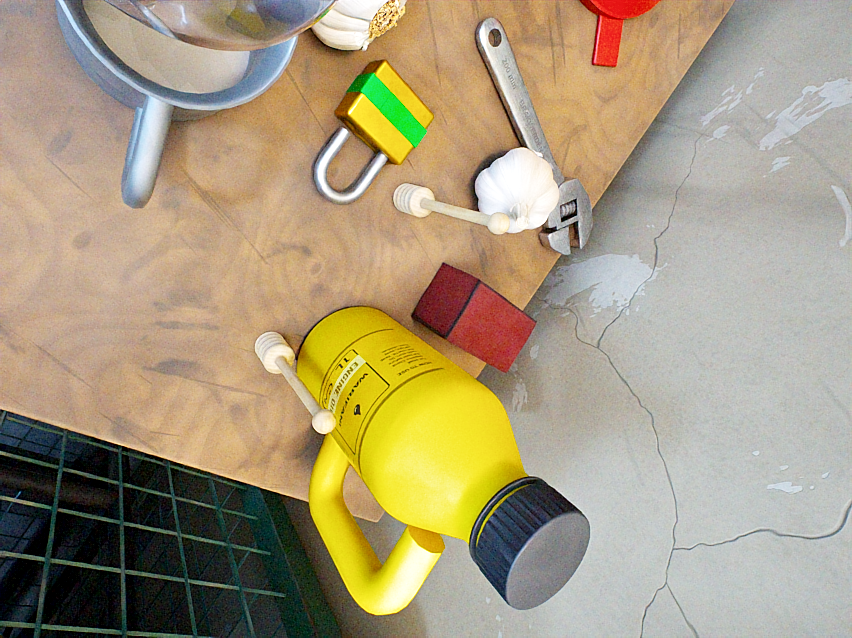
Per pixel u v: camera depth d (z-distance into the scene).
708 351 0.356
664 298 0.399
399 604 0.250
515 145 0.387
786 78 0.424
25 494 0.926
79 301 0.268
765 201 0.383
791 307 0.334
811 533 0.272
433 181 0.359
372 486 0.248
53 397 0.277
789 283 0.342
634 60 0.423
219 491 0.711
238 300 0.313
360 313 0.340
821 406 0.297
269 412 0.350
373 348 0.292
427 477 0.227
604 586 0.326
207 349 0.313
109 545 0.530
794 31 0.443
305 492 0.390
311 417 0.370
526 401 0.438
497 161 0.354
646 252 0.432
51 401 0.277
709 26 0.458
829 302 0.321
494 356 0.377
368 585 0.260
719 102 0.459
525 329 0.385
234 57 0.266
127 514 0.572
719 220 0.401
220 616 0.572
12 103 0.229
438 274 0.383
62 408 0.281
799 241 0.352
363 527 0.493
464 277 0.360
